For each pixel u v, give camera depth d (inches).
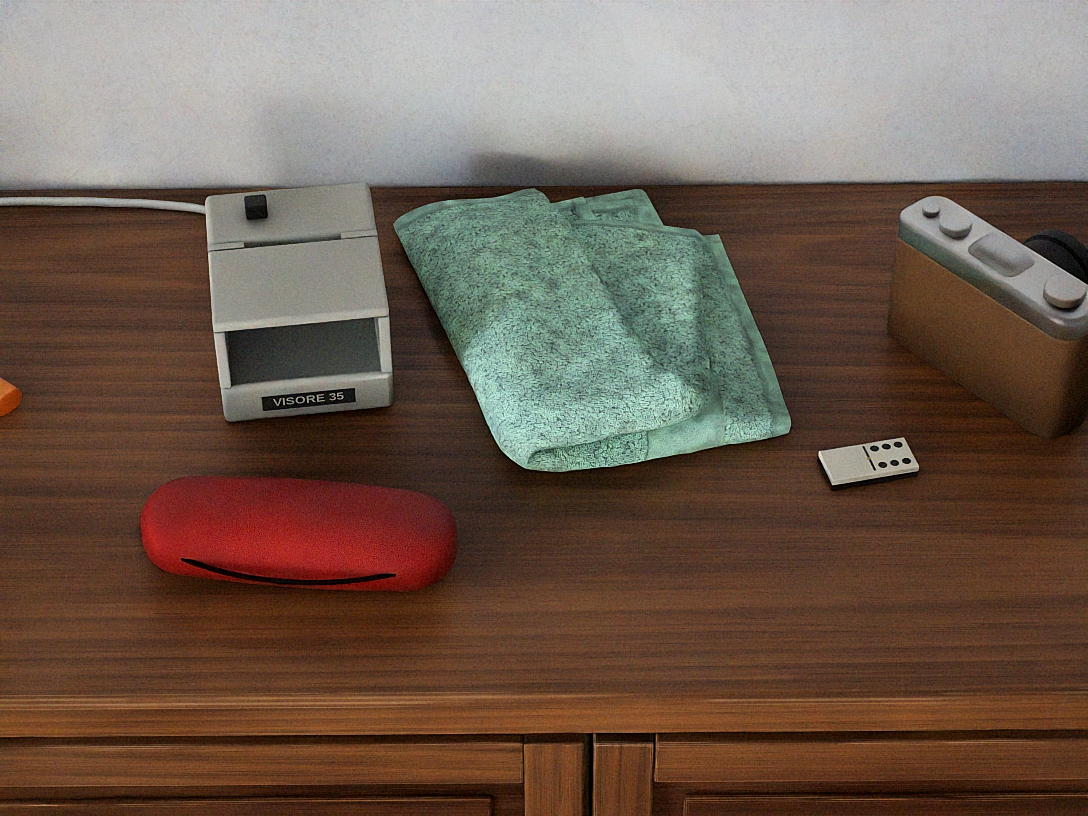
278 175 57.33
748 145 56.81
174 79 55.51
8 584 47.35
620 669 45.55
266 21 54.48
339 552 46.05
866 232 55.85
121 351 52.74
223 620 46.57
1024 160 57.14
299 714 45.24
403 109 56.09
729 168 57.25
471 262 53.31
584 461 49.43
